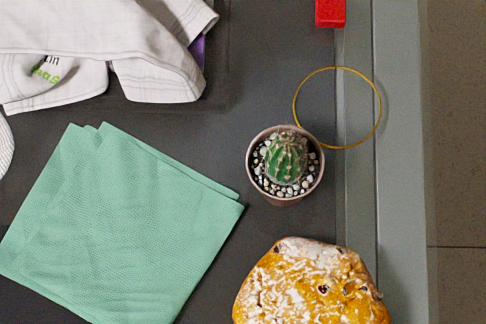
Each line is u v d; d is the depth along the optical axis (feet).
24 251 2.845
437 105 6.276
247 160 2.799
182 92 2.975
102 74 2.999
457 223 6.053
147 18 2.922
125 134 2.978
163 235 2.877
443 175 6.141
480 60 6.368
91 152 2.959
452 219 6.060
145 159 2.950
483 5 6.482
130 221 2.882
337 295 2.725
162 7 3.039
